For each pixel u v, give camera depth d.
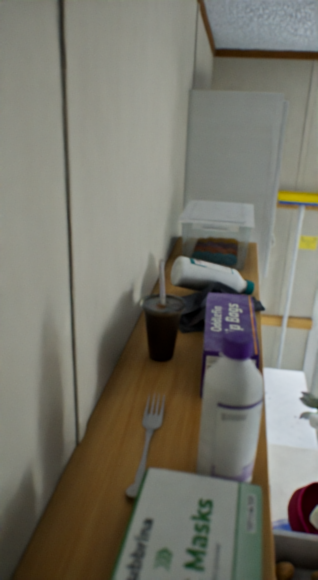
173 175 1.333
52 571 0.476
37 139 0.434
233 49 2.273
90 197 0.606
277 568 1.230
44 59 0.433
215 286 1.069
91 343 0.675
